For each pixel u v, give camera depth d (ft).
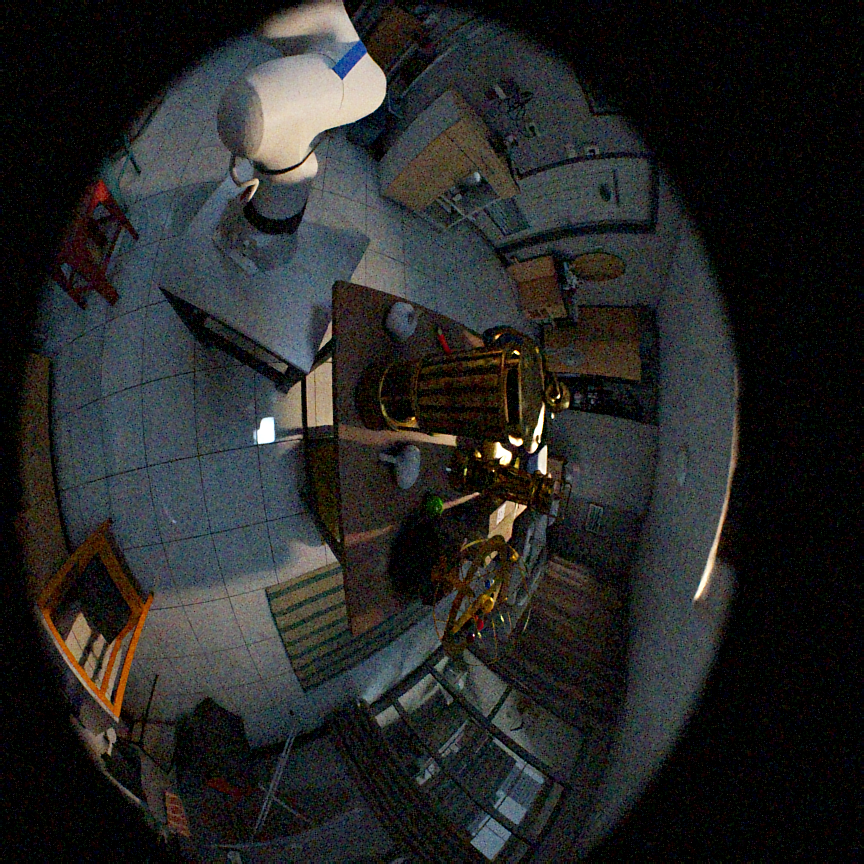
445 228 4.028
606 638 4.048
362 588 1.299
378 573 1.356
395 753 3.363
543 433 10.452
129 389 1.477
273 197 0.635
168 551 2.109
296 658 3.601
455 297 4.790
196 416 2.260
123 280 0.936
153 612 1.860
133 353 1.421
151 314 1.494
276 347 1.344
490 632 7.089
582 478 8.479
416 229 3.816
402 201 3.257
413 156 2.151
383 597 1.416
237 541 2.822
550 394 0.441
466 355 0.581
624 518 6.552
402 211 3.531
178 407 2.067
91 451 1.044
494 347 0.525
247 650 2.996
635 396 5.478
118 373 1.286
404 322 1.040
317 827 1.322
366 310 1.053
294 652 3.563
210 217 0.784
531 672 4.941
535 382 0.440
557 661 4.437
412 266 3.920
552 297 5.850
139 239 0.890
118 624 0.963
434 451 1.490
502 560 1.166
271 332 1.302
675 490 2.227
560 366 8.490
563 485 9.209
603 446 7.197
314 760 3.311
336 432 1.081
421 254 4.002
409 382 0.853
